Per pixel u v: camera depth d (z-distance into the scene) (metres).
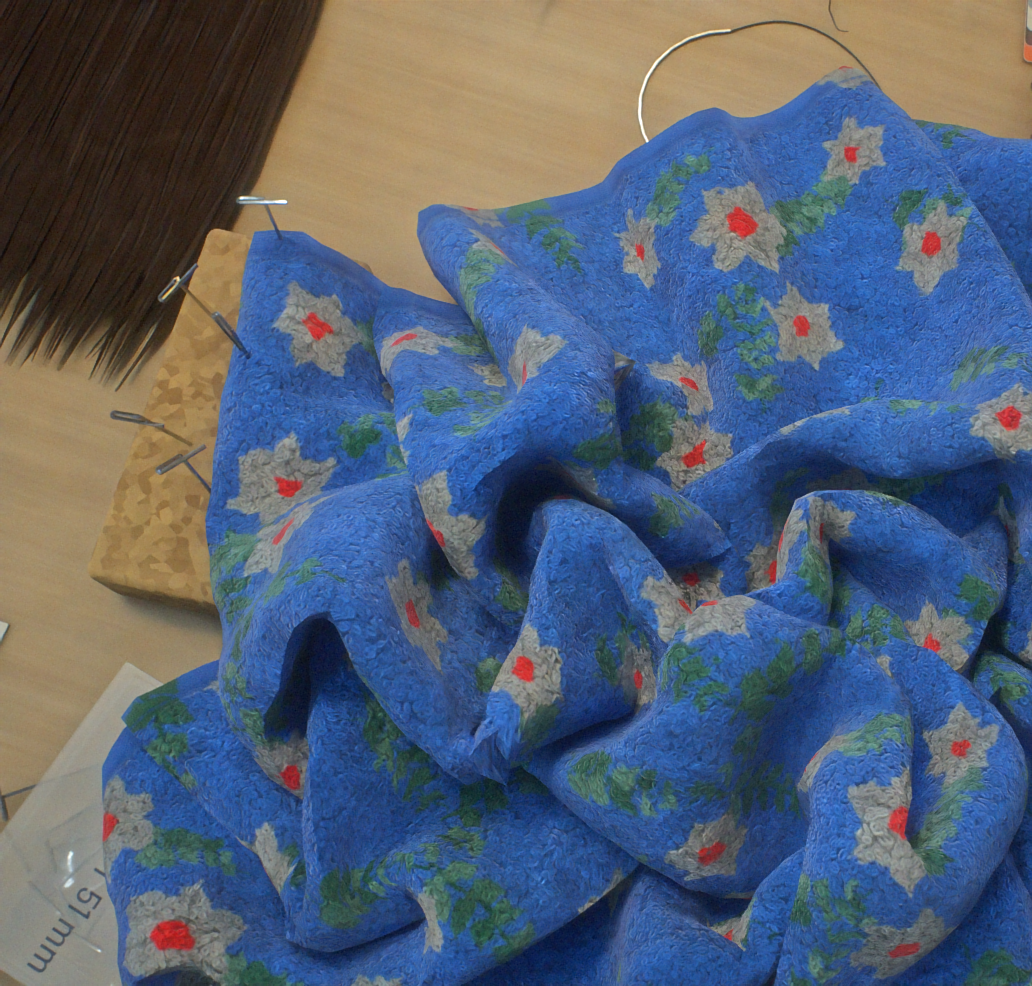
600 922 0.361
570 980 0.351
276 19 0.430
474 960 0.317
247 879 0.336
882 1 0.448
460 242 0.374
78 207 0.410
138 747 0.345
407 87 0.433
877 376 0.398
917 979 0.346
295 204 0.420
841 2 0.448
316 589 0.301
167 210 0.411
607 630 0.337
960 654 0.350
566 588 0.326
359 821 0.326
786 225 0.408
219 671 0.334
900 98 0.439
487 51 0.437
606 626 0.337
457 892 0.318
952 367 0.381
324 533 0.319
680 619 0.324
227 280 0.389
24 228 0.408
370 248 0.417
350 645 0.302
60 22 0.427
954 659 0.351
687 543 0.356
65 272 0.405
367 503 0.330
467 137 0.429
